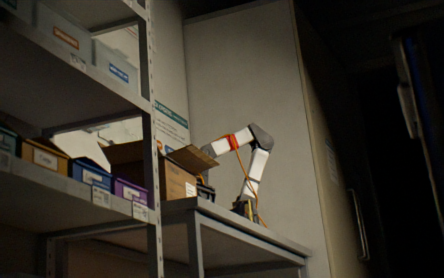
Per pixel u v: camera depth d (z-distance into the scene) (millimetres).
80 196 1755
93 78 1963
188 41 3807
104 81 2015
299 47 3516
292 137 3347
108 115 2301
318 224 3137
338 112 3979
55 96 2138
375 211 4190
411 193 9895
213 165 2464
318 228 3130
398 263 7999
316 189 3202
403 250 8520
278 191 3273
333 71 4154
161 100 3372
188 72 3731
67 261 2275
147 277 2823
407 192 9830
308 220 3163
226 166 3431
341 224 3359
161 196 2224
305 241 3132
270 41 3596
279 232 3197
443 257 9379
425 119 1072
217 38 3737
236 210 2446
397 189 9474
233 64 3635
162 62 3496
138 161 2304
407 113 1278
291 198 3234
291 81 3461
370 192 4245
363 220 3632
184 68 3736
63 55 1851
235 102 3546
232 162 3426
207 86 3649
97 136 2750
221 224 2303
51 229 2194
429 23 1034
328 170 3399
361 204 3908
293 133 3352
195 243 2091
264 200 3285
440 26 1027
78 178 1809
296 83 3446
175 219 2152
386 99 6536
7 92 2092
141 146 2266
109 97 2168
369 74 4610
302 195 3218
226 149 2874
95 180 1828
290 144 3337
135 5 2338
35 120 2313
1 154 1513
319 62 3854
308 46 3703
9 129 1631
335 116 3875
